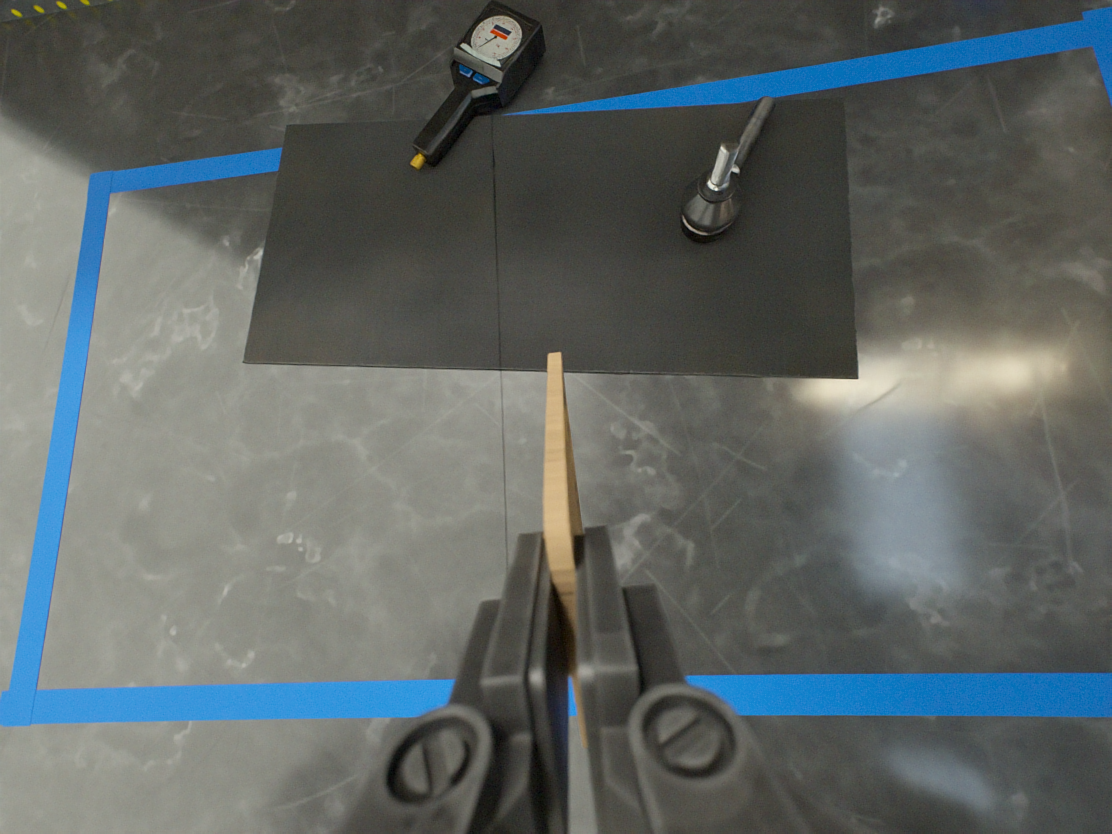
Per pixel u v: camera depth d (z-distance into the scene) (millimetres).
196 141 503
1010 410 354
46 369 472
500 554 382
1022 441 349
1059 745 313
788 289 390
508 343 412
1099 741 311
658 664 59
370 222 454
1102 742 311
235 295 461
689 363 389
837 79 422
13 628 424
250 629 396
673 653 61
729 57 441
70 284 488
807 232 397
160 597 412
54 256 497
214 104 509
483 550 384
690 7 456
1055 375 355
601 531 83
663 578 363
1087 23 403
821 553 352
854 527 352
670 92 442
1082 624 324
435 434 408
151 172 502
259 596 401
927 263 382
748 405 379
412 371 422
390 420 416
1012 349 362
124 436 446
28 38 563
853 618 341
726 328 390
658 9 461
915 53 417
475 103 448
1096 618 324
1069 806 307
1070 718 315
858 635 339
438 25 491
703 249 406
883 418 364
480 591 378
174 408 445
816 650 341
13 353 480
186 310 464
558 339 407
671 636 64
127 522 429
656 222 416
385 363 424
